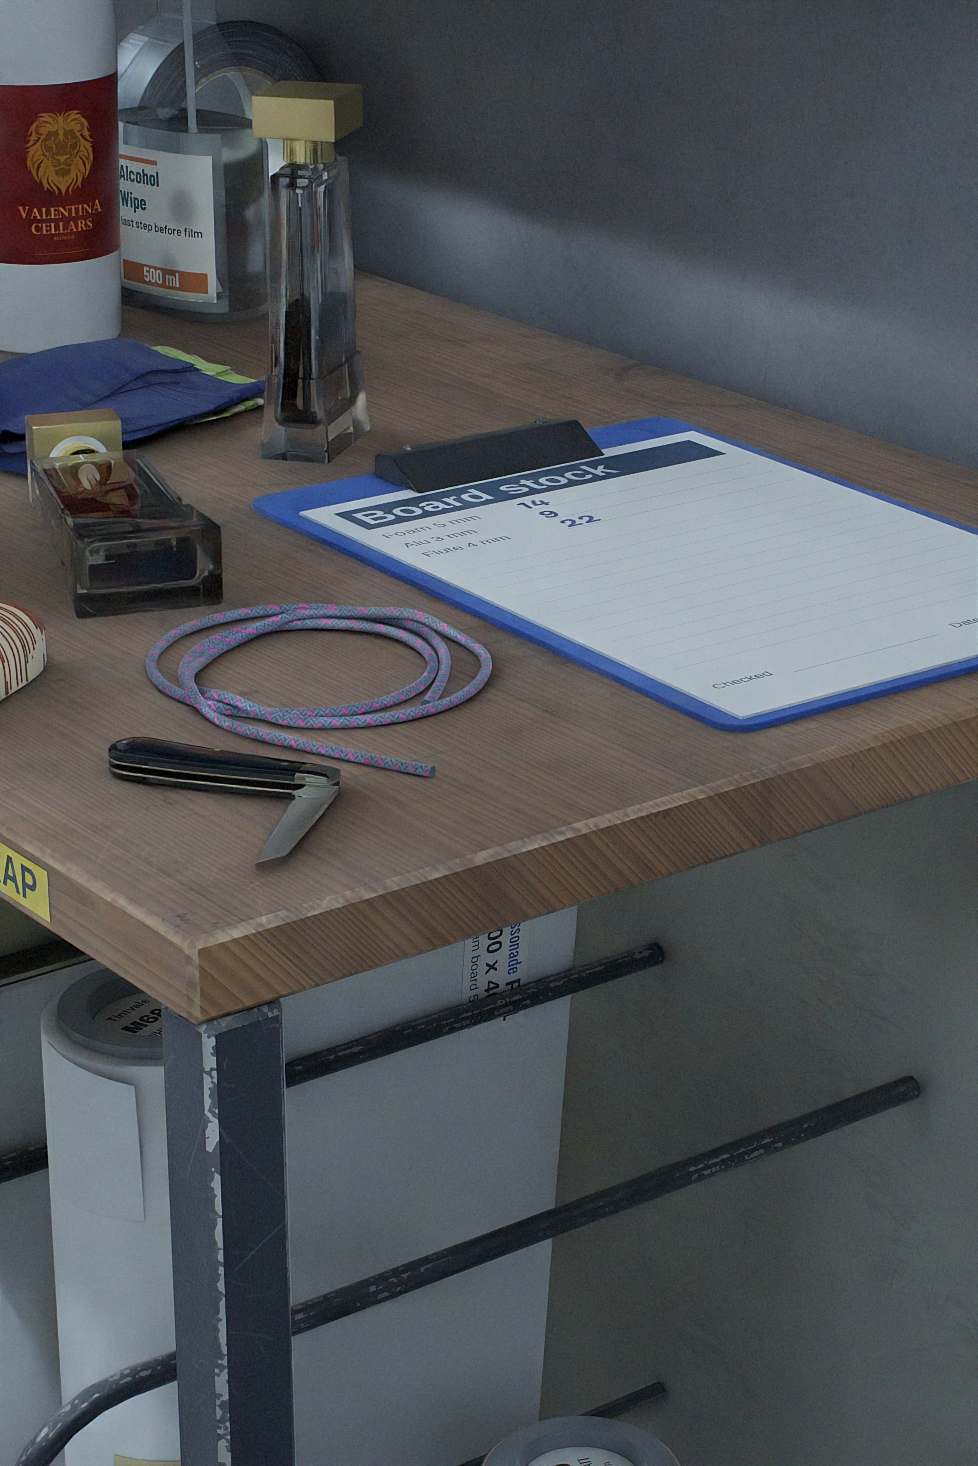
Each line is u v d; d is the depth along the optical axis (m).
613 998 1.819
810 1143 1.710
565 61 1.728
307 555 1.414
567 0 1.716
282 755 1.206
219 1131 1.089
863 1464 1.734
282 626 1.324
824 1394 1.747
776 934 1.695
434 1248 1.758
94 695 1.263
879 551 1.402
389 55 1.849
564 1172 1.894
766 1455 1.799
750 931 1.711
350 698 1.259
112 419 1.465
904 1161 1.654
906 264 1.561
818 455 1.544
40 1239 1.592
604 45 1.700
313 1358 1.735
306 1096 1.661
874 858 1.622
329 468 1.529
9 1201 1.572
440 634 1.323
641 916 1.783
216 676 1.281
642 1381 1.878
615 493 1.478
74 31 1.656
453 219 1.835
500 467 1.505
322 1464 1.770
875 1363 1.707
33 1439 1.367
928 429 1.574
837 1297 1.720
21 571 1.397
